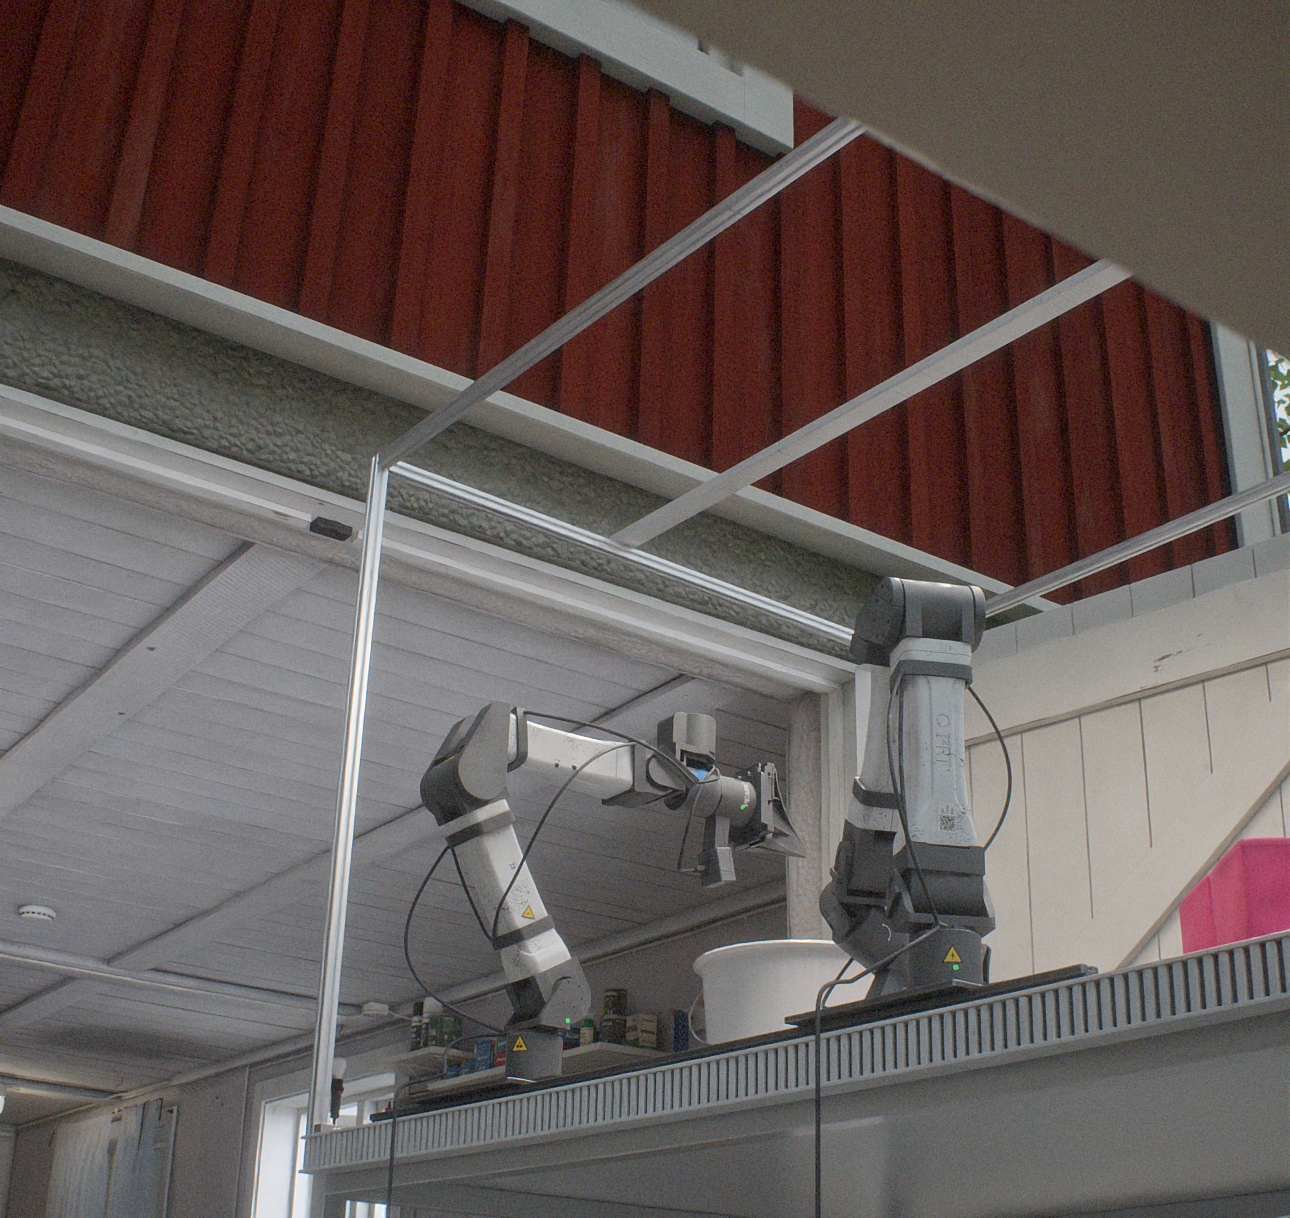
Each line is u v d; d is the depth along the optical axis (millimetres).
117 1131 8574
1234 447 4214
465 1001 6128
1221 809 2636
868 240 3699
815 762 3389
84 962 5944
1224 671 2720
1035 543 3665
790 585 3276
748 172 3543
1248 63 219
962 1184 2100
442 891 5053
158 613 3361
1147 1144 1791
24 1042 7528
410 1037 6405
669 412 3196
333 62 2983
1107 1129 1698
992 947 2874
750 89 3563
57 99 2620
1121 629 2864
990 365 3809
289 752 4043
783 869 4768
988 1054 1304
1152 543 2667
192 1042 7320
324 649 3497
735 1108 1535
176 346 2674
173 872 4977
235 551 3111
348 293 2859
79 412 2532
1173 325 4312
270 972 6063
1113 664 2854
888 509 3461
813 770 3387
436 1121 1870
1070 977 1323
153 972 6079
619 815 4383
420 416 2899
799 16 215
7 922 5585
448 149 3087
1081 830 2826
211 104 2816
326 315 2791
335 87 2952
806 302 3517
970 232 3927
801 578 3300
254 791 4296
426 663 3549
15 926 5628
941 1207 2331
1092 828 2813
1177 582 2844
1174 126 231
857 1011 1479
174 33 2789
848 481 3387
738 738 3876
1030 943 2826
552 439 2990
